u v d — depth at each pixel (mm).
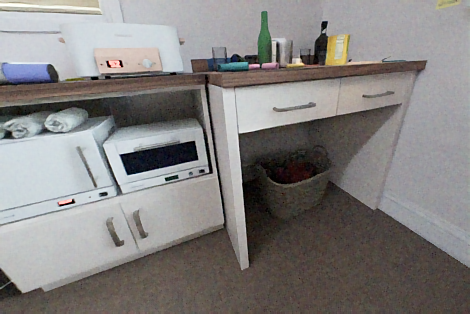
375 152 1065
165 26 637
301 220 1106
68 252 727
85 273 852
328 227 1049
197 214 902
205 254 934
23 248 661
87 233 730
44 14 786
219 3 1023
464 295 719
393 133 954
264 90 585
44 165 612
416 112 894
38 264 699
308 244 956
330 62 694
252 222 1111
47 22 794
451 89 766
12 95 505
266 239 997
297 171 1157
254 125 615
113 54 595
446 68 767
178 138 751
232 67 608
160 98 1067
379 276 798
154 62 642
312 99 671
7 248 642
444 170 839
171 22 970
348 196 1281
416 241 941
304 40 1296
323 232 1019
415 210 973
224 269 860
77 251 739
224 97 542
